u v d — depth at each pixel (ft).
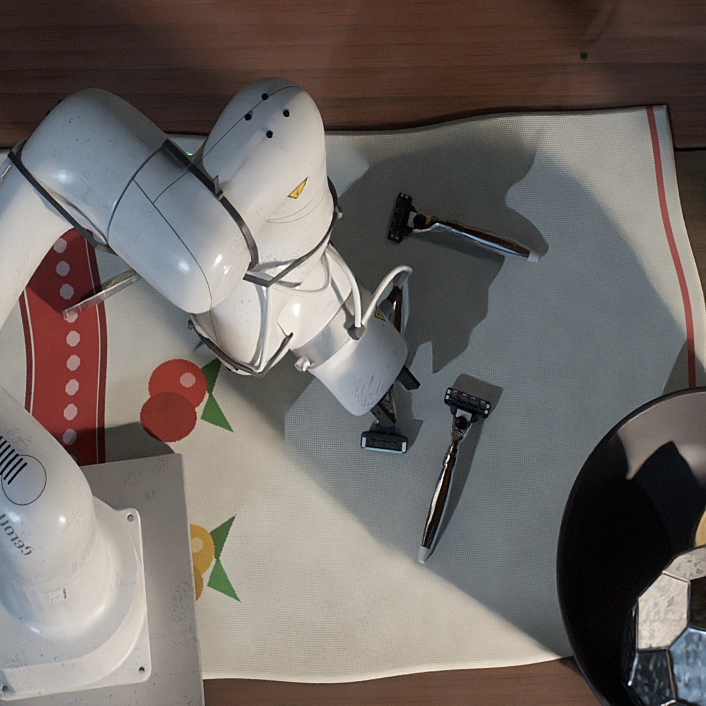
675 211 5.792
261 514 5.489
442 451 5.552
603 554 5.392
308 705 5.323
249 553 5.453
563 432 5.573
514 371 5.630
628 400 5.605
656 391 5.615
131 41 5.964
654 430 5.373
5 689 5.286
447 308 5.690
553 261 5.740
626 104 5.910
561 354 5.648
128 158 4.469
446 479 5.460
